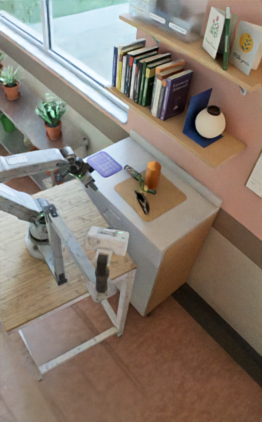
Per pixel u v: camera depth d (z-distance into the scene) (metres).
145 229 1.564
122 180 1.751
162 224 1.590
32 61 2.527
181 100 1.426
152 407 1.874
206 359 2.074
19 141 3.006
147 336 2.144
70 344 2.070
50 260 1.342
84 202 1.663
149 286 1.817
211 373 2.020
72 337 2.100
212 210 1.671
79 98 2.249
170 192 1.719
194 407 1.887
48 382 1.915
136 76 1.430
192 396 1.927
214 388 1.964
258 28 1.046
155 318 2.226
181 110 1.477
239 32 1.075
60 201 1.654
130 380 1.962
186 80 1.355
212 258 1.941
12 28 2.661
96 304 2.255
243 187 1.511
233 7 1.134
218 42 1.119
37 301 1.320
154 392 1.928
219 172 1.585
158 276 1.730
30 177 2.941
